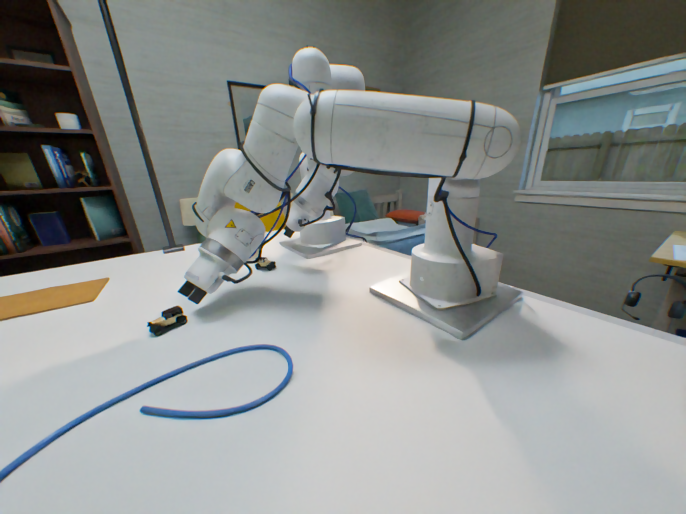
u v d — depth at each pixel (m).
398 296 0.463
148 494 0.198
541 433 0.232
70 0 1.344
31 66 1.150
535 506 0.183
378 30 2.360
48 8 1.200
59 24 1.157
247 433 0.242
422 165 0.295
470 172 0.298
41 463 0.223
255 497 0.194
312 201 0.561
